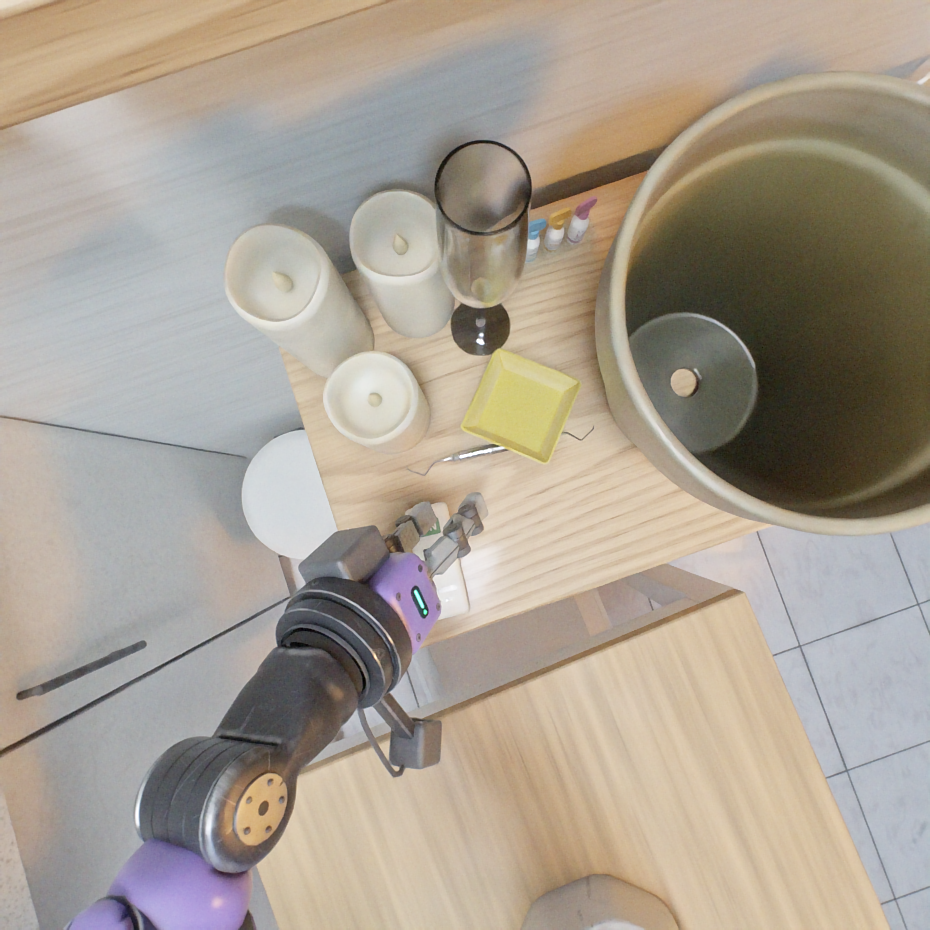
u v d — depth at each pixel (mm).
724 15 368
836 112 283
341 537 268
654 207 303
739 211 354
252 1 102
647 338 465
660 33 364
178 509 873
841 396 377
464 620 460
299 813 414
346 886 410
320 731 200
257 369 718
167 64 108
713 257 399
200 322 540
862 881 408
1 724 477
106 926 146
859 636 1286
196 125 311
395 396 397
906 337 338
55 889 475
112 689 615
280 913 409
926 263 318
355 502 468
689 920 406
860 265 351
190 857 162
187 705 732
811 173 321
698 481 257
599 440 470
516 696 419
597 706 418
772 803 412
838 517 259
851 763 1266
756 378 462
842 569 1298
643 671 419
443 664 1043
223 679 837
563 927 371
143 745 631
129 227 374
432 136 387
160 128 305
